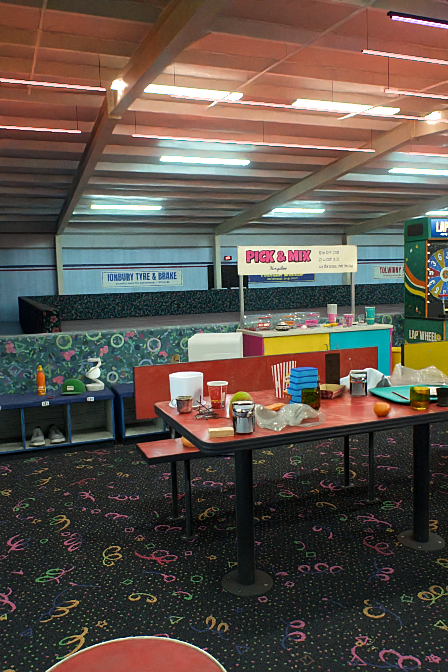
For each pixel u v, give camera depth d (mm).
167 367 2942
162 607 2222
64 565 2584
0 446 4272
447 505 3121
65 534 2909
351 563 2518
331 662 1871
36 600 2301
